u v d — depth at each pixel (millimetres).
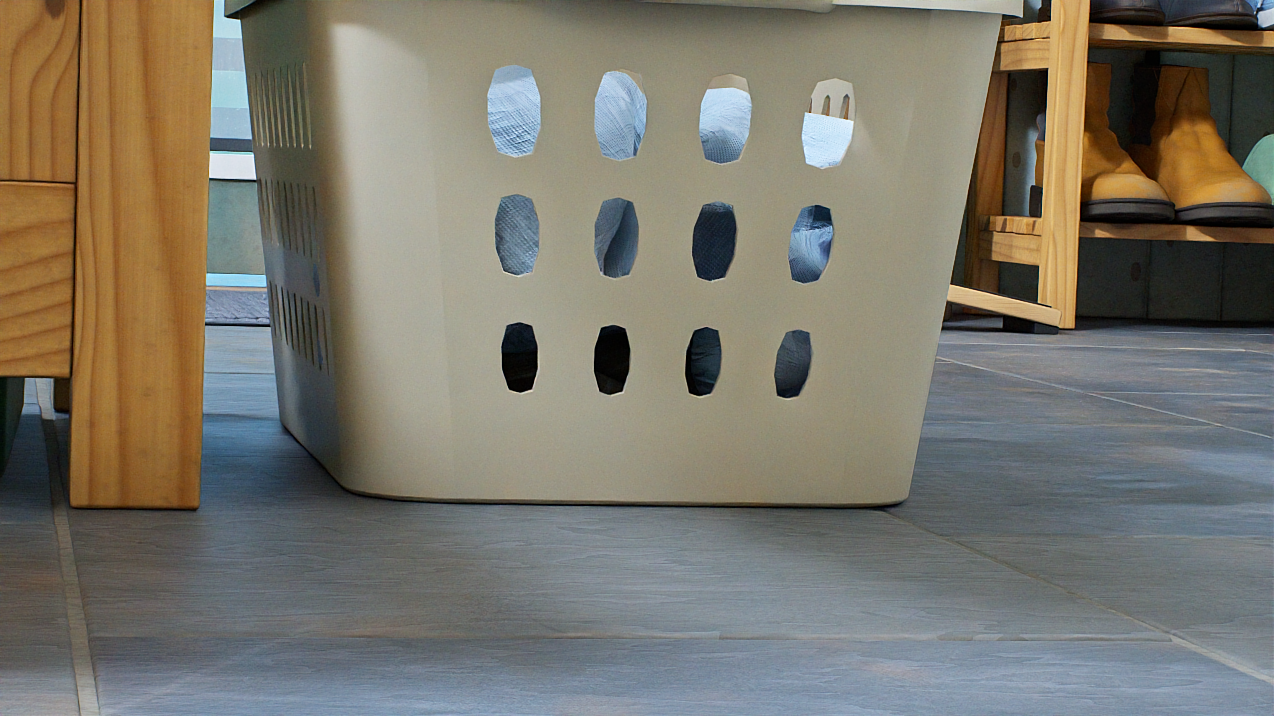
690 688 977
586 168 1443
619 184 1447
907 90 1467
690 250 1461
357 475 1478
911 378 1505
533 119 1475
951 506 1537
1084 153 3419
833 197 1470
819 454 1494
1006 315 3223
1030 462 1785
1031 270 3610
